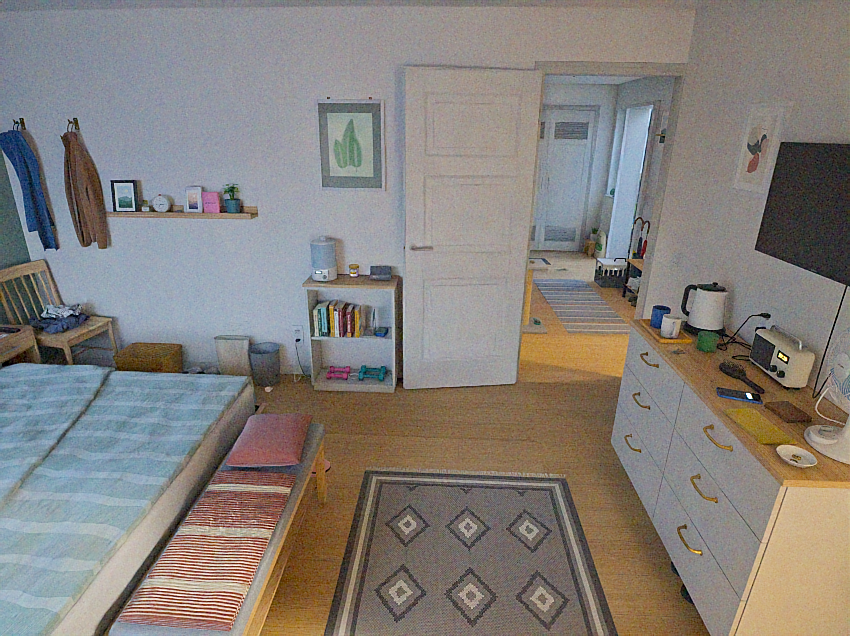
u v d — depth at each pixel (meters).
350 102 3.063
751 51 2.277
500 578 2.058
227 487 1.879
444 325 3.429
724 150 2.493
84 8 2.940
